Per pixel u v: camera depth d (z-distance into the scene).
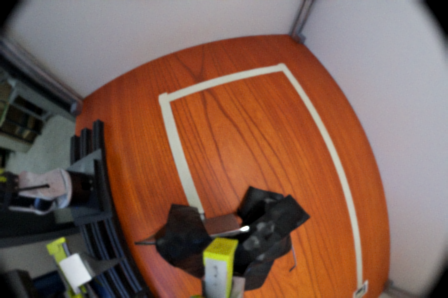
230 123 0.348
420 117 0.127
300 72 0.400
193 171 0.319
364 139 0.344
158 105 0.362
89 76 0.322
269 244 0.175
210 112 0.355
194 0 0.257
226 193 0.308
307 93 0.378
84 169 0.265
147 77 0.390
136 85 0.383
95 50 0.258
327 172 0.318
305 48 0.442
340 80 0.377
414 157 0.167
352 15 0.186
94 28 0.196
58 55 0.181
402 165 0.215
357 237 0.265
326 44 0.350
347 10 0.189
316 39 0.378
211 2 0.277
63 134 1.128
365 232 0.267
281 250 0.179
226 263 0.087
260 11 0.339
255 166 0.323
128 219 0.287
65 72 0.243
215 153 0.330
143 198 0.302
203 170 0.320
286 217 0.193
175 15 0.286
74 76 0.280
